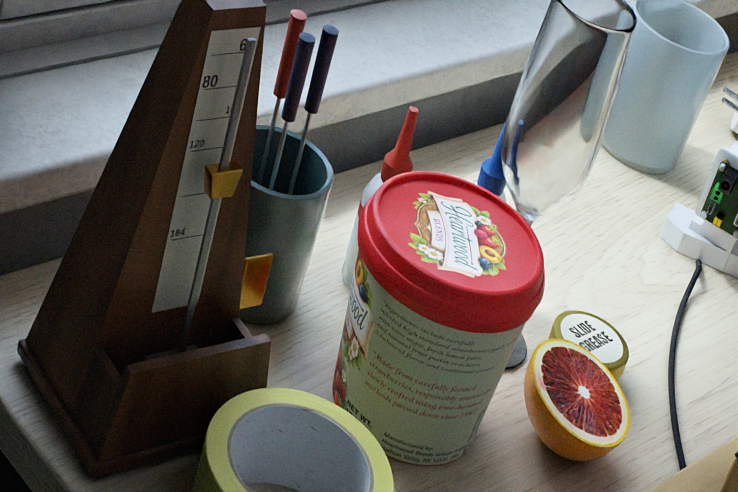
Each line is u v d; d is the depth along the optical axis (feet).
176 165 2.701
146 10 3.591
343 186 3.772
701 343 3.728
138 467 2.876
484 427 3.256
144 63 3.495
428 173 3.150
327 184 3.195
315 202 3.164
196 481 2.760
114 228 2.770
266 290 3.230
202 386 2.858
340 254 3.560
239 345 2.871
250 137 2.772
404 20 4.023
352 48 3.831
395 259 2.917
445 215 3.073
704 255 3.991
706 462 3.286
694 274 3.871
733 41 5.219
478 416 3.110
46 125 3.206
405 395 3.015
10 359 2.987
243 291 3.087
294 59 3.053
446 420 3.050
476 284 2.929
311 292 3.422
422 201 3.086
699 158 4.417
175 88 2.645
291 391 2.895
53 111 3.250
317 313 3.374
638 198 4.150
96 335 2.807
